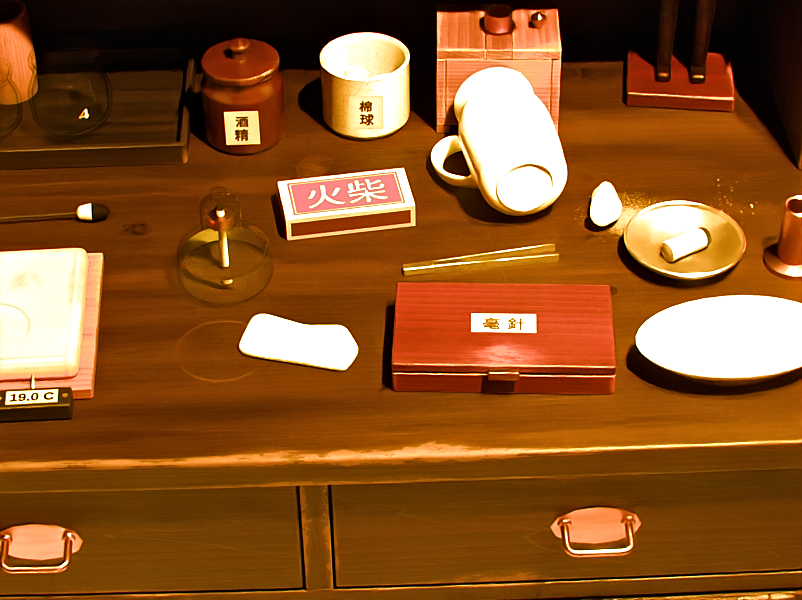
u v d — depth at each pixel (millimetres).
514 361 1445
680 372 1439
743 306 1507
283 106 1704
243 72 1660
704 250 1588
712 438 1420
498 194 1592
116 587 1514
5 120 1744
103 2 1817
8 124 1739
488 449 1413
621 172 1681
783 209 1543
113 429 1433
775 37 1750
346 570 1510
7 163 1688
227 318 1532
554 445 1416
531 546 1500
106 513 1459
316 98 1776
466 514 1473
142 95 1773
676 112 1753
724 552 1513
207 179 1679
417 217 1633
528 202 1604
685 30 1861
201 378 1477
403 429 1431
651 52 1804
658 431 1426
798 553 1518
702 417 1437
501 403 1452
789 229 1544
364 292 1556
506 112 1609
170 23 1835
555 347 1457
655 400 1453
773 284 1559
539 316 1486
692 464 1426
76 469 1406
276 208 1645
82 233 1620
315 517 1469
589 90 1782
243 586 1518
